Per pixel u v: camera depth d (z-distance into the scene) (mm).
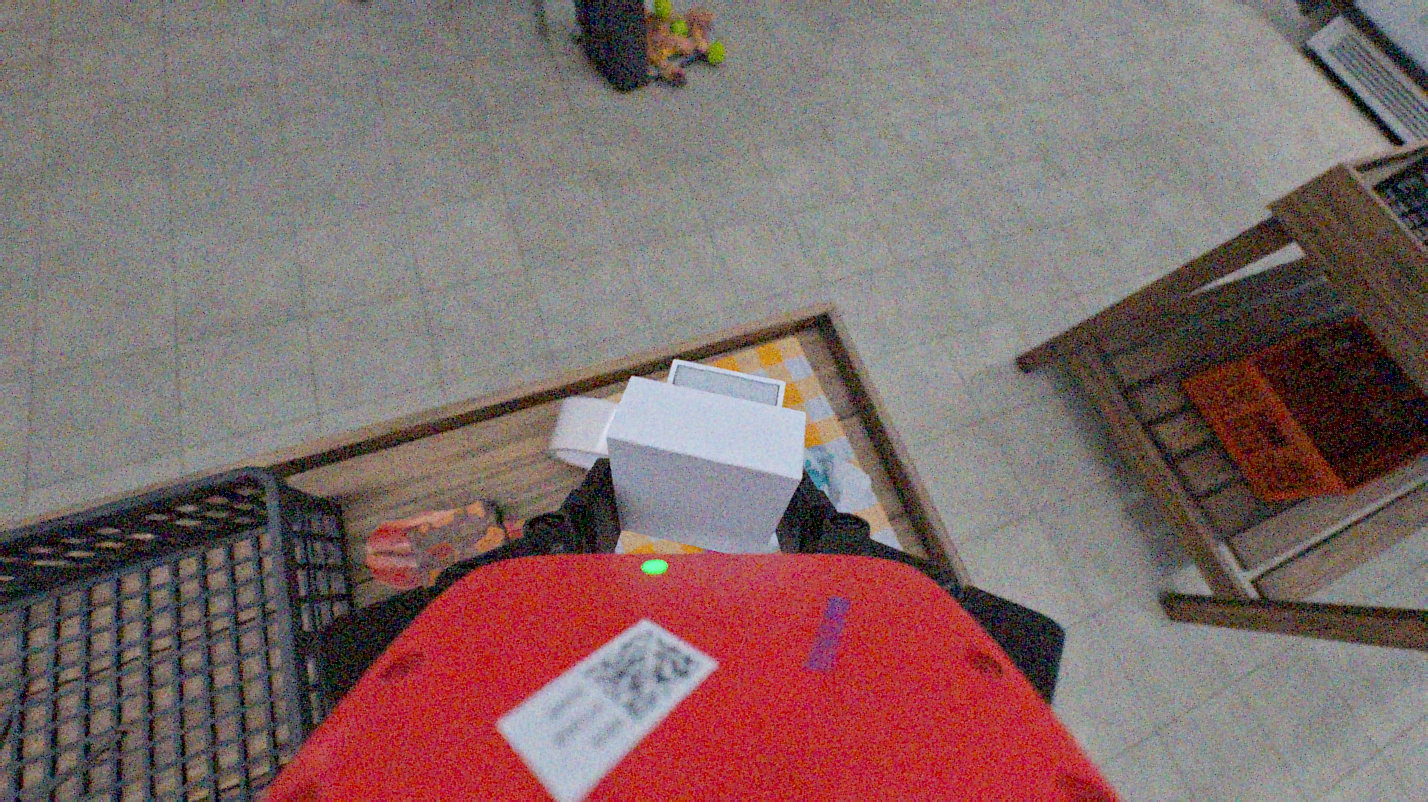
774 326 512
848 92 1760
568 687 55
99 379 1096
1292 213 812
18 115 1291
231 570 394
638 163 1516
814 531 124
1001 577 1219
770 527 140
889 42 1890
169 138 1328
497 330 1264
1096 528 1300
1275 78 2170
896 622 70
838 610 71
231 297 1200
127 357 1120
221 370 1138
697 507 139
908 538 483
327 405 1143
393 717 53
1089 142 1845
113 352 1120
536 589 77
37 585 361
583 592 76
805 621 68
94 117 1319
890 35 1906
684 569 84
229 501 357
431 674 59
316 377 1162
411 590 101
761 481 120
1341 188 754
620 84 1572
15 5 1408
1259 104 2084
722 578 80
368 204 1340
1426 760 1204
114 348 1123
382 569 406
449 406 436
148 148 1309
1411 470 1247
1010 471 1324
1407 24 1990
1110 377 1478
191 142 1332
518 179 1436
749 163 1579
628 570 83
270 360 1161
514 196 1413
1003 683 60
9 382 1069
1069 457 1363
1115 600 1238
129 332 1139
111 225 1222
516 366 1238
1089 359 1253
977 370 1422
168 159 1306
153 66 1400
